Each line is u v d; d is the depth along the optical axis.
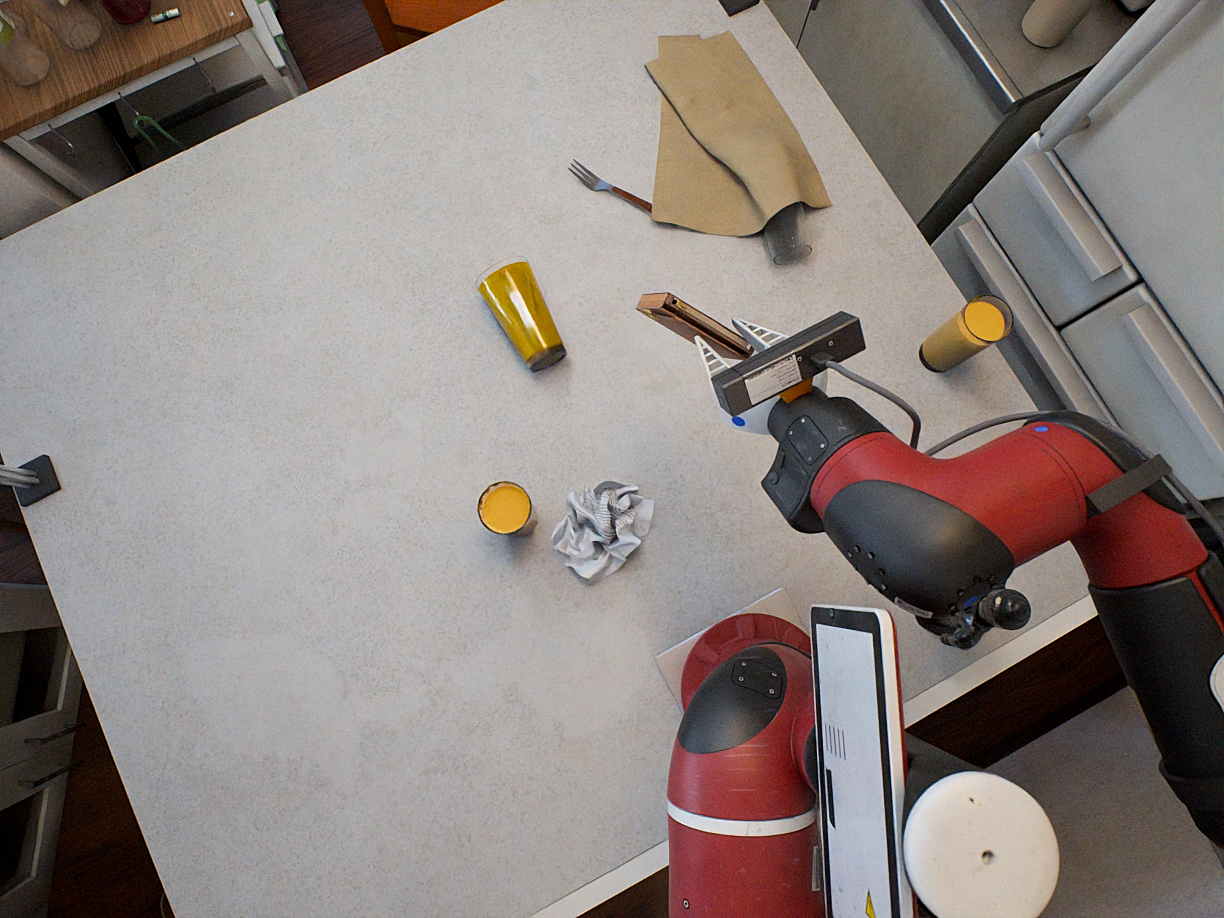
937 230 1.557
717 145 1.085
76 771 1.703
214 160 1.127
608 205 1.102
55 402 1.056
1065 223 0.980
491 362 1.058
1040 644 0.976
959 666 0.970
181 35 1.060
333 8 2.087
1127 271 0.963
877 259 1.080
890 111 1.351
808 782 0.570
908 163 1.375
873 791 0.444
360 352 1.064
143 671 0.983
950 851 0.358
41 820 1.602
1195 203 0.829
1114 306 1.008
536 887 0.926
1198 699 0.439
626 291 1.076
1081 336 1.093
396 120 1.135
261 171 1.122
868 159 1.111
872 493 0.471
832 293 1.071
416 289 1.081
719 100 1.118
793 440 0.542
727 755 0.591
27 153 1.096
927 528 0.441
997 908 0.353
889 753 0.417
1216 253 0.834
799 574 0.995
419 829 0.941
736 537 1.006
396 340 1.067
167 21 1.065
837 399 0.544
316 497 1.025
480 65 1.151
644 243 1.090
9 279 1.094
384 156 1.123
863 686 0.462
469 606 0.993
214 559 1.010
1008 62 1.066
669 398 1.044
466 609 0.993
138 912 1.643
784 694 0.636
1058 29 1.030
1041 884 0.354
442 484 1.026
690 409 1.041
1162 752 0.476
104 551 1.014
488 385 1.052
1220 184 0.792
